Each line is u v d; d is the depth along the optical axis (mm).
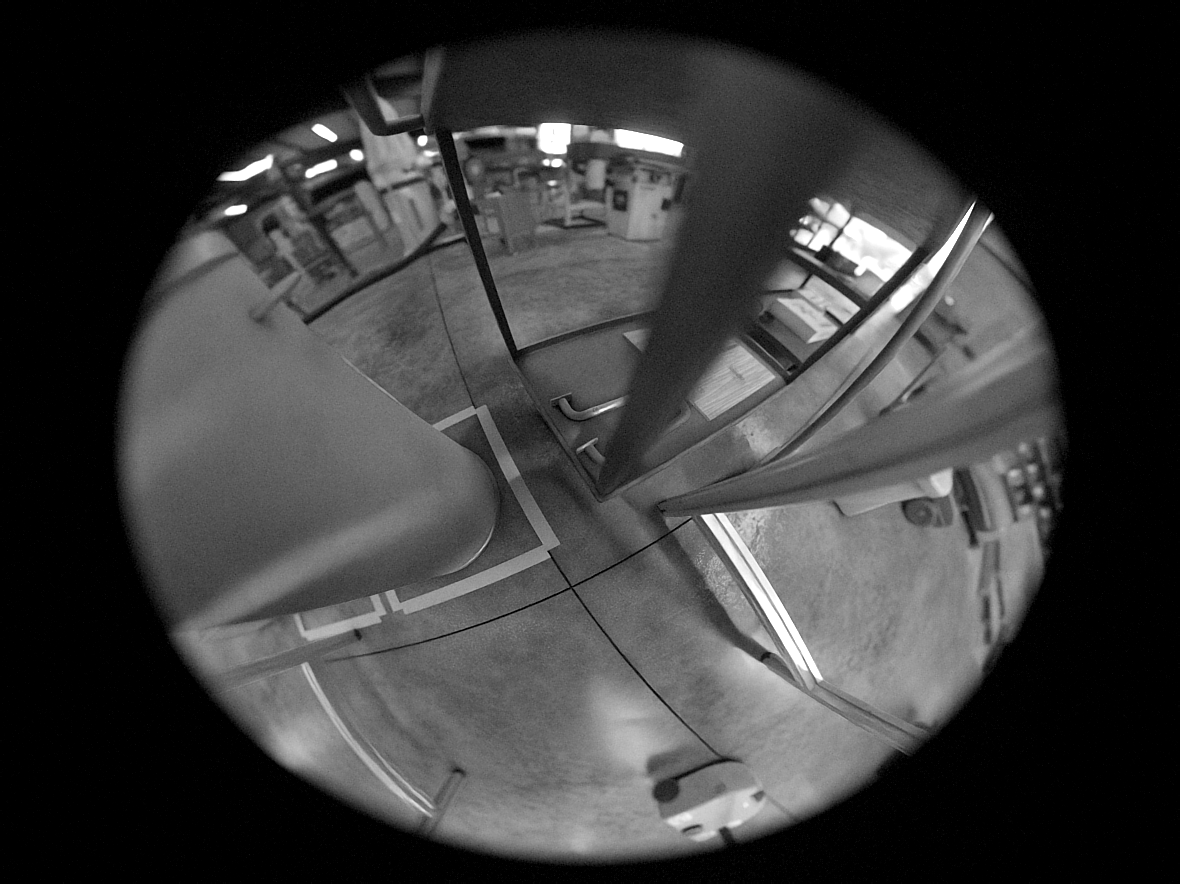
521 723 313
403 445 269
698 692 364
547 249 1428
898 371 1085
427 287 1193
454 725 278
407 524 253
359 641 368
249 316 56
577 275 1178
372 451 205
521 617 477
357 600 435
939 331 1354
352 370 210
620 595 512
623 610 494
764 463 527
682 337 67
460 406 745
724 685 367
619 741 286
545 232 1714
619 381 643
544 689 379
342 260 1218
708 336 59
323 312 1227
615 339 724
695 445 525
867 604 416
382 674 328
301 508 110
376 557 200
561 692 377
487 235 1226
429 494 308
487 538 543
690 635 455
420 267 1426
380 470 214
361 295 1289
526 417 729
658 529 589
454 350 873
